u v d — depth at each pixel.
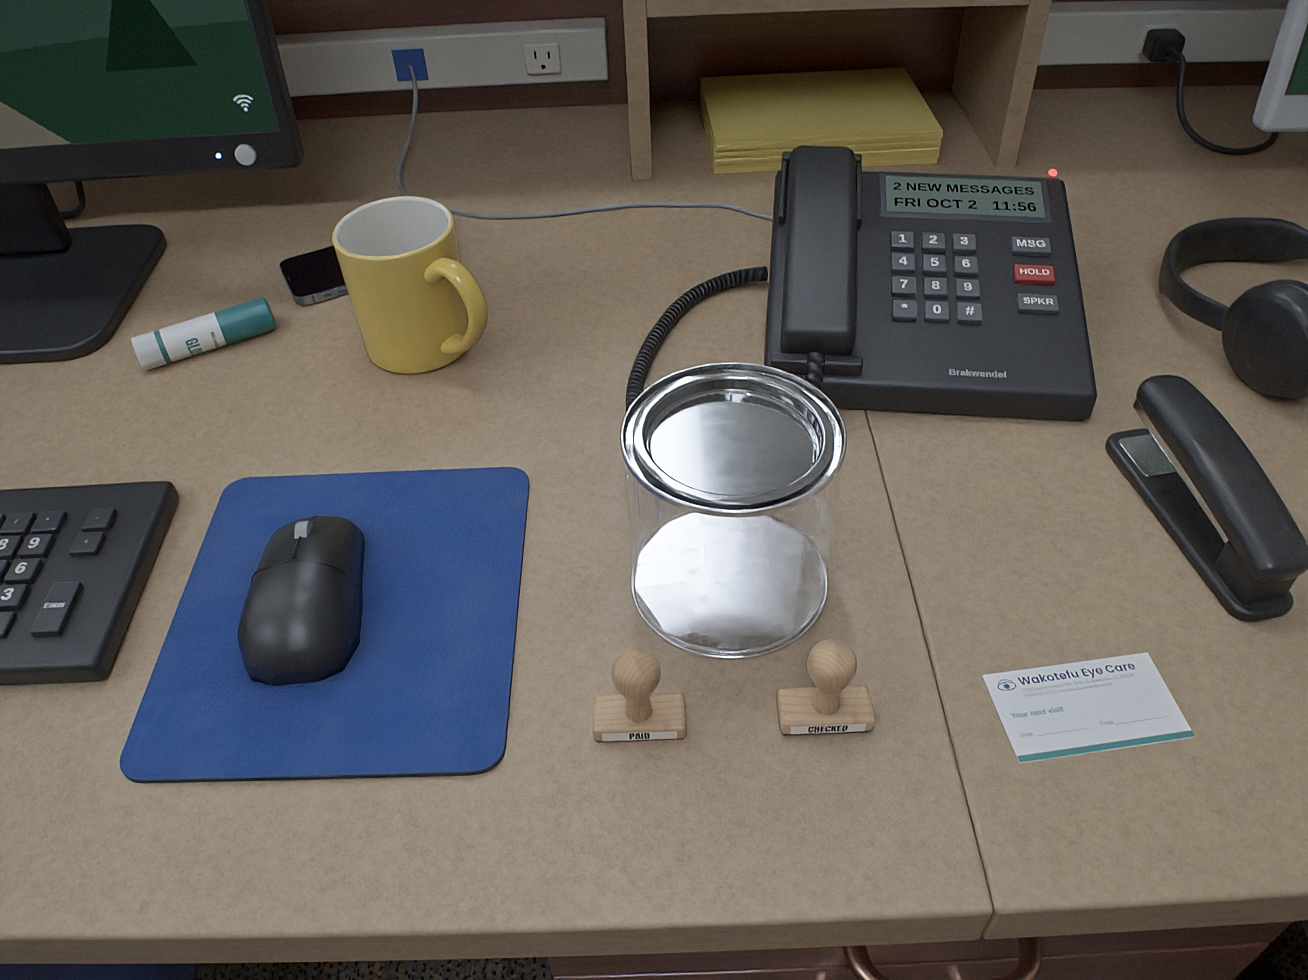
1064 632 0.527
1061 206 0.710
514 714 0.504
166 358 0.712
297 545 0.542
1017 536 0.576
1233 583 0.529
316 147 0.962
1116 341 0.703
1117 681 0.504
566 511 0.603
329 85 0.957
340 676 0.519
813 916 0.427
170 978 0.674
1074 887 0.431
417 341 0.680
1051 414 0.639
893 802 0.463
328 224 0.856
